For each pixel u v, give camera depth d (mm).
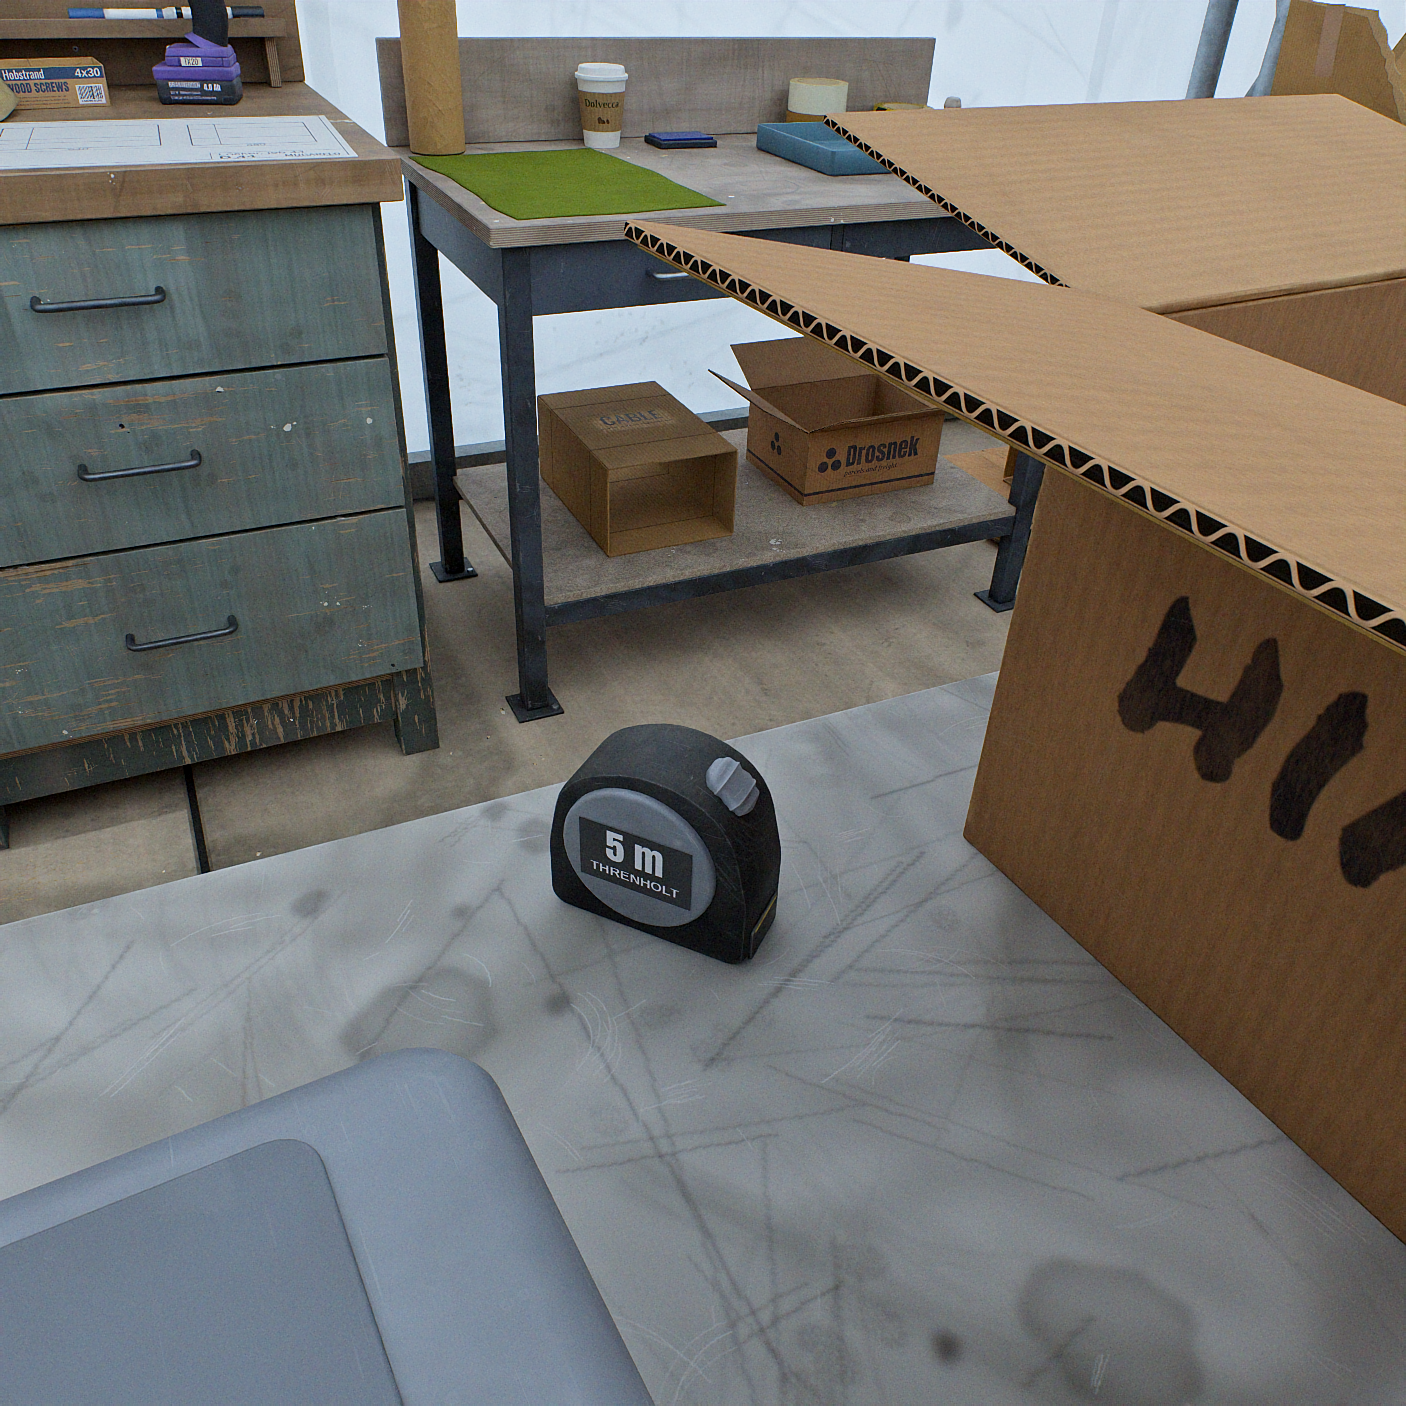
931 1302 287
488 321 2541
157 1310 168
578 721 1967
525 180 1741
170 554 1511
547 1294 176
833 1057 346
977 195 369
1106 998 370
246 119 1511
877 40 2187
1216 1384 273
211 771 1817
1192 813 330
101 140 1358
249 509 1524
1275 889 311
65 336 1324
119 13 1626
